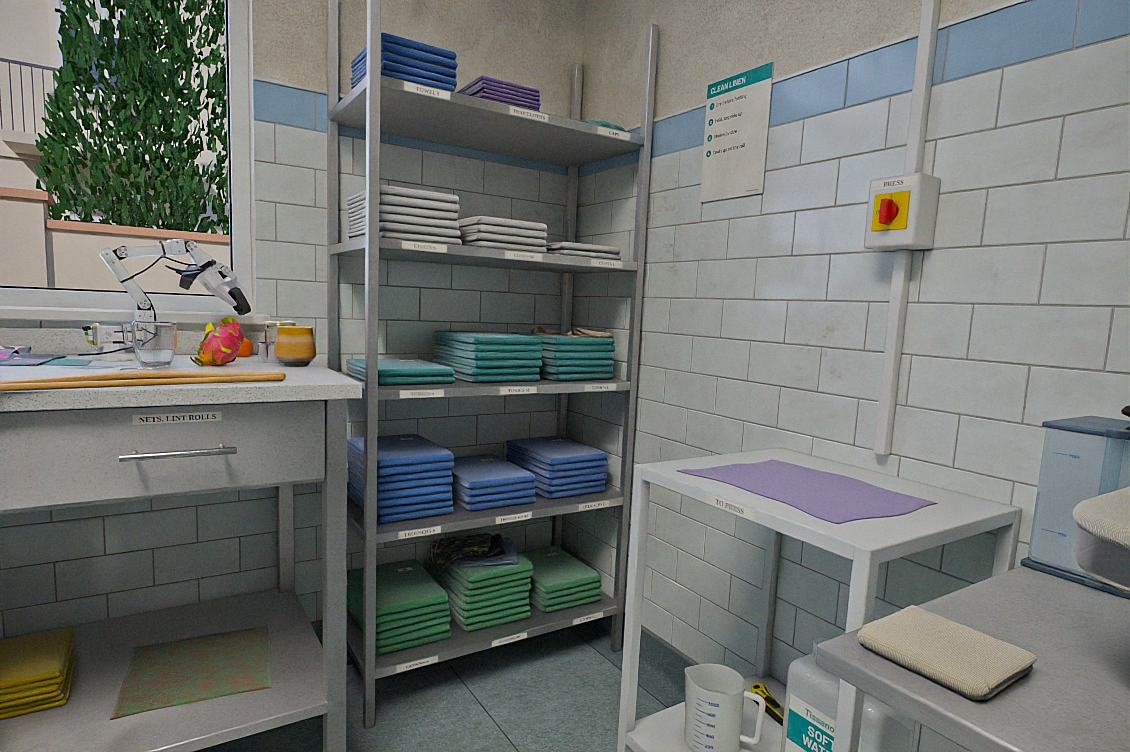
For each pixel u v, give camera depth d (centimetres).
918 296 123.3
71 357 144.2
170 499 165.9
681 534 180.7
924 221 117.4
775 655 154.3
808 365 144.2
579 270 198.3
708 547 172.0
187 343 162.0
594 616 195.2
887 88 127.0
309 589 188.0
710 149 166.4
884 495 112.5
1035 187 106.4
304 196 173.4
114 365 133.2
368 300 146.6
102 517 158.6
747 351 158.7
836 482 120.0
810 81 141.5
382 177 183.7
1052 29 103.8
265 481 118.6
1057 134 103.6
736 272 161.0
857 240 133.3
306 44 168.9
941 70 118.3
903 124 124.5
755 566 158.7
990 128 111.9
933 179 117.2
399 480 162.7
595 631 213.7
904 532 93.5
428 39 185.6
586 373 189.6
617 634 201.1
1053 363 105.0
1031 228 107.1
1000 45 110.1
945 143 118.1
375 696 173.4
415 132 179.7
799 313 145.7
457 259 173.0
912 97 120.4
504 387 168.4
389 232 152.6
